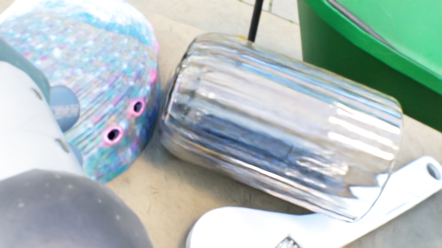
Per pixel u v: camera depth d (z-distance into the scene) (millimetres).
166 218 175
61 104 95
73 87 165
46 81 57
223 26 1250
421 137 283
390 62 330
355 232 193
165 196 181
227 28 1250
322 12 337
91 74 171
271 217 179
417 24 811
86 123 166
